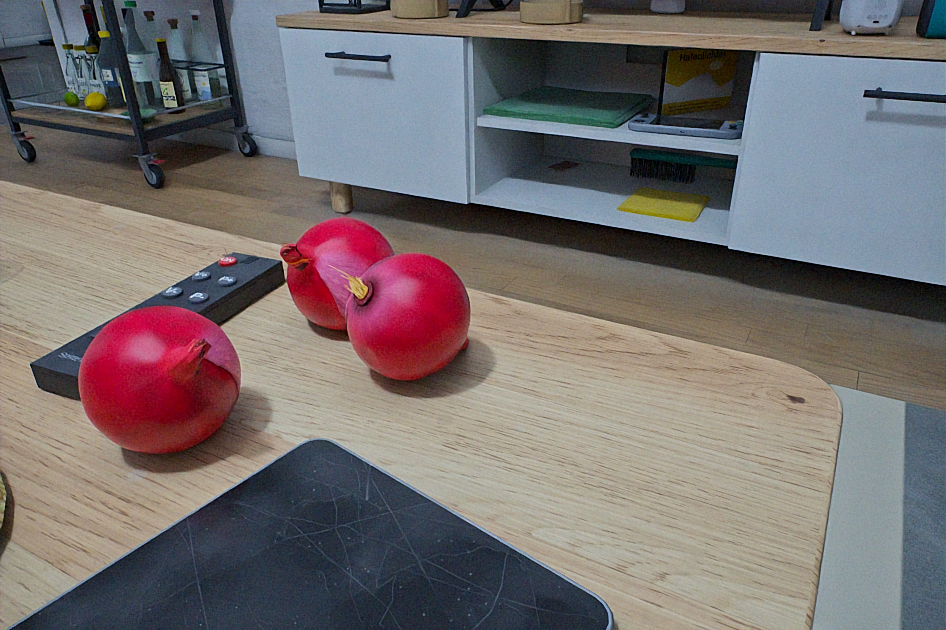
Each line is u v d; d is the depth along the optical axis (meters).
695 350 0.438
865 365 1.194
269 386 0.410
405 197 2.011
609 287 1.475
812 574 0.284
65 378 0.393
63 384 0.397
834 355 1.224
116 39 1.922
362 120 1.661
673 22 1.388
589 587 0.280
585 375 0.415
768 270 1.536
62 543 0.305
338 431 0.371
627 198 1.562
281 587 0.271
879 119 1.150
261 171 2.261
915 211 1.180
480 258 1.619
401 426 0.374
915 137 1.136
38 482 0.340
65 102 2.365
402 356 0.376
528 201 1.579
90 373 0.324
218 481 0.338
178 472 0.345
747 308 1.382
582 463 0.346
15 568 0.293
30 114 2.276
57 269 0.563
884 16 1.127
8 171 2.304
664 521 0.311
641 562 0.291
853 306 1.383
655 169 1.778
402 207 1.936
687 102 1.534
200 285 0.490
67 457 0.356
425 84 1.536
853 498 0.908
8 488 0.337
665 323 1.334
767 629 0.262
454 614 0.259
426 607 0.262
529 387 0.405
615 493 0.327
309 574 0.277
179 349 0.320
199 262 0.571
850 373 1.174
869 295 1.423
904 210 1.188
